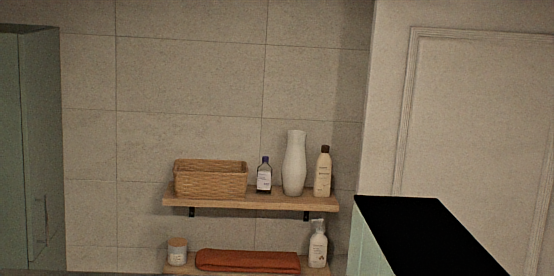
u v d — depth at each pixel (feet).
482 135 7.098
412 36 6.711
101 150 8.119
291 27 7.839
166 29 7.760
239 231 8.525
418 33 6.719
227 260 8.033
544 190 7.294
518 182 7.275
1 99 6.525
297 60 7.953
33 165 6.879
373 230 1.932
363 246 2.071
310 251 8.245
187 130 8.112
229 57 7.896
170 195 7.713
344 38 7.913
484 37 6.774
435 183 7.219
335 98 8.111
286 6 7.768
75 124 8.009
